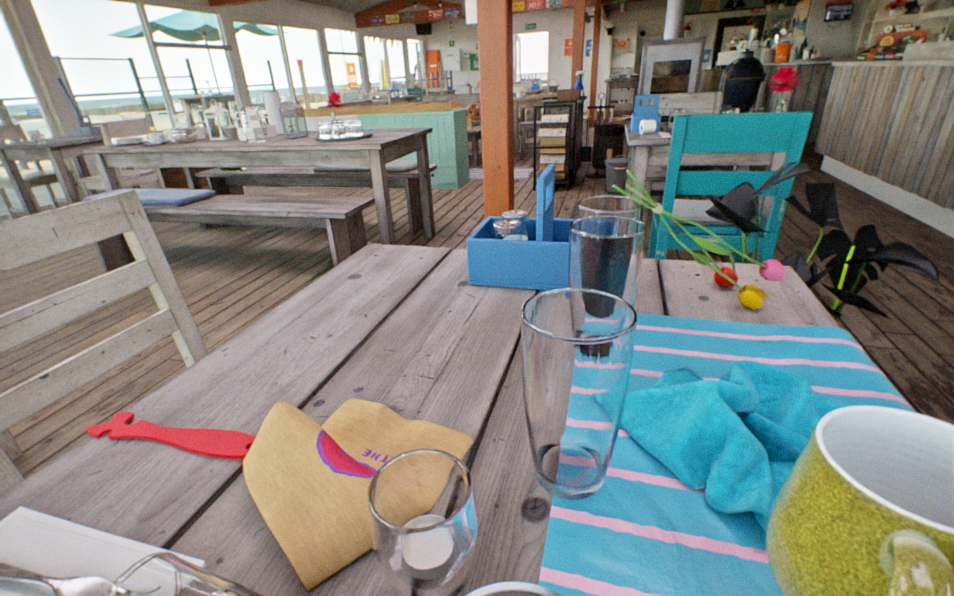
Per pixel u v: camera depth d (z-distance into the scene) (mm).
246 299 2615
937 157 2953
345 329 627
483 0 1801
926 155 3059
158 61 5757
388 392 497
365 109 4786
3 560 335
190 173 3816
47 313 780
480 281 731
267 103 3203
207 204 2758
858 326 2003
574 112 4832
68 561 332
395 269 817
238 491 386
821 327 557
